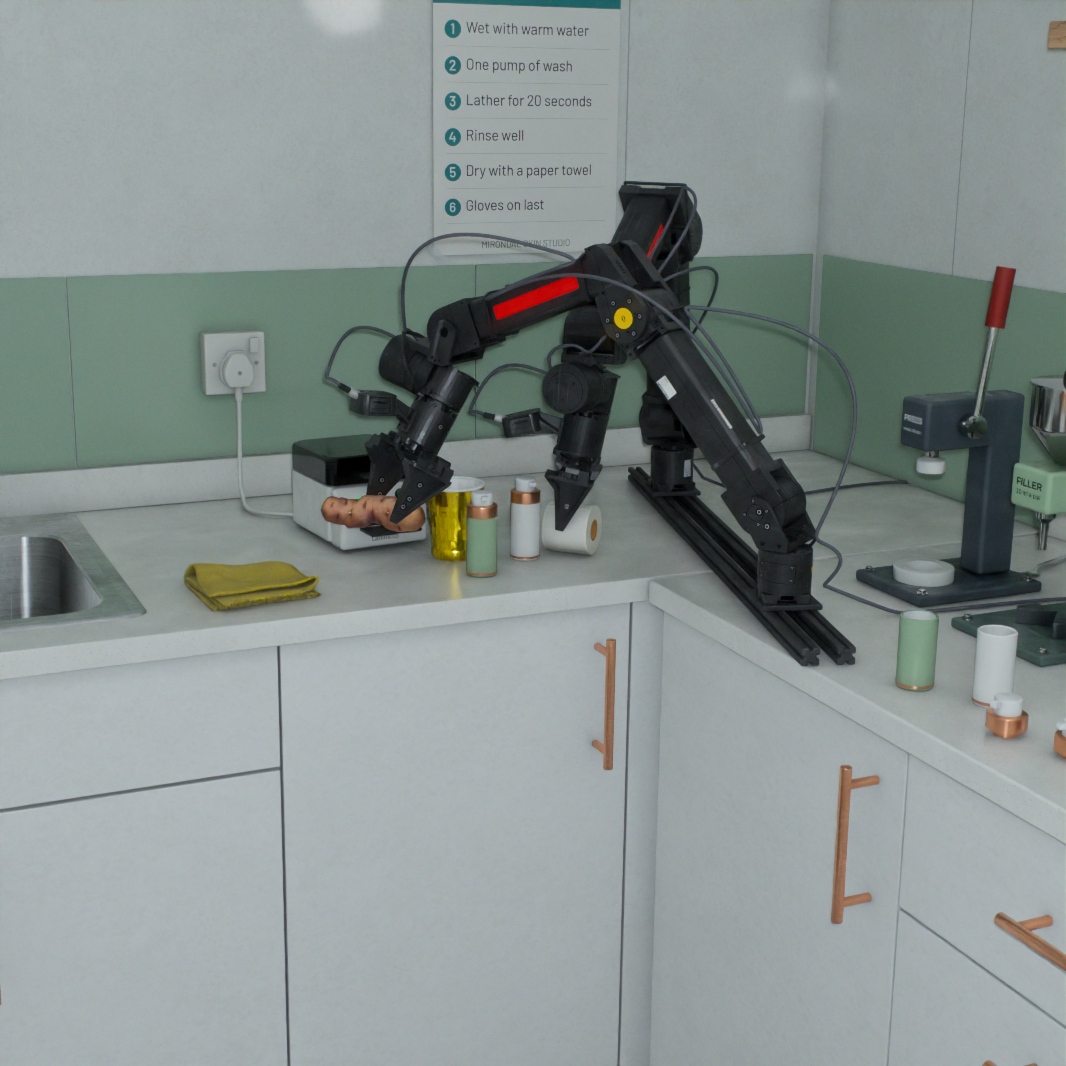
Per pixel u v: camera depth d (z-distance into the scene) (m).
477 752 2.050
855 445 2.707
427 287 2.498
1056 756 1.522
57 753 1.834
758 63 2.643
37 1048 1.904
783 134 2.690
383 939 2.056
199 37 2.286
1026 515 2.346
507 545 2.207
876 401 2.644
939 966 1.621
